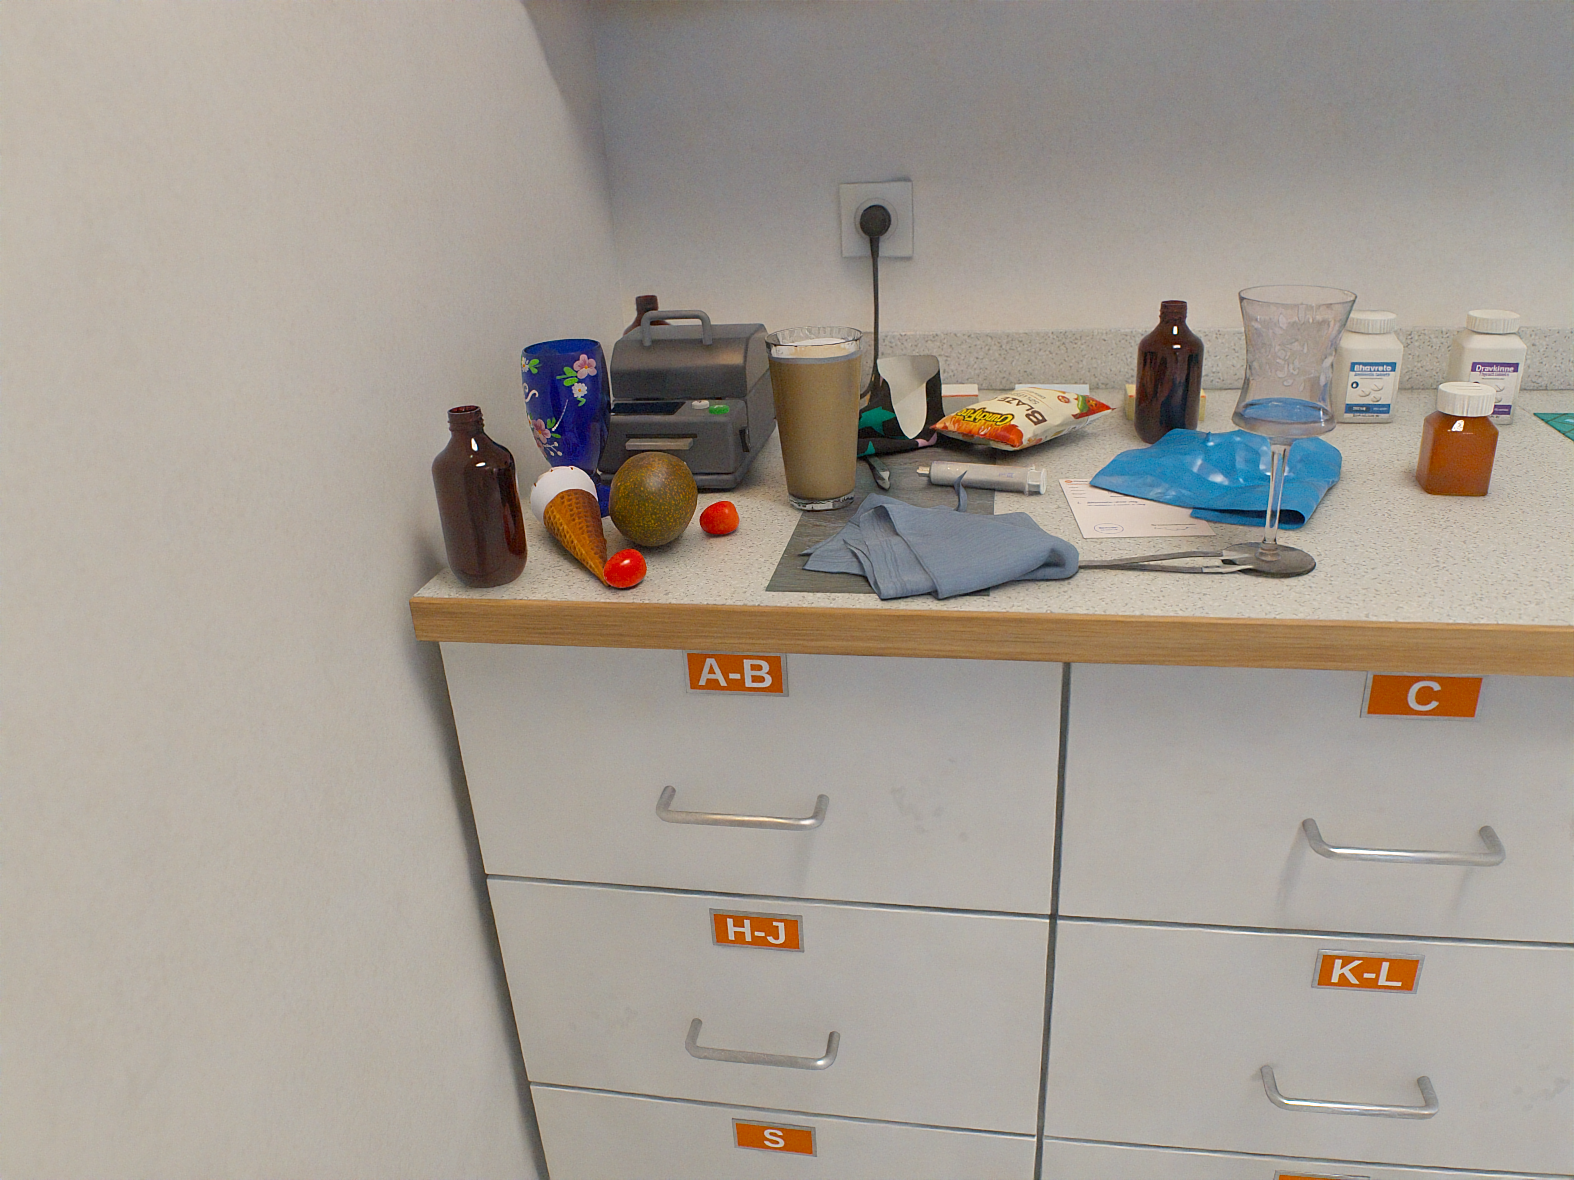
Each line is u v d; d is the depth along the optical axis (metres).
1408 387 1.289
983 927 0.955
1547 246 1.217
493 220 1.069
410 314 0.925
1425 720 0.812
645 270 1.411
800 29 1.268
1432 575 0.828
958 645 0.824
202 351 0.682
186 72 0.657
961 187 1.306
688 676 0.905
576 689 0.931
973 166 1.295
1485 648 0.754
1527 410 1.195
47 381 0.567
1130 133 1.251
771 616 0.841
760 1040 1.053
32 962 0.563
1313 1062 0.953
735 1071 1.075
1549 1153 0.949
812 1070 1.057
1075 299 1.333
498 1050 1.118
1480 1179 0.973
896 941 0.977
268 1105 0.757
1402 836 0.853
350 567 0.849
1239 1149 1.006
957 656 0.827
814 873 0.964
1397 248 1.247
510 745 0.966
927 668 0.867
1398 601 0.792
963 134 1.283
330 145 0.805
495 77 1.062
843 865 0.955
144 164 0.628
